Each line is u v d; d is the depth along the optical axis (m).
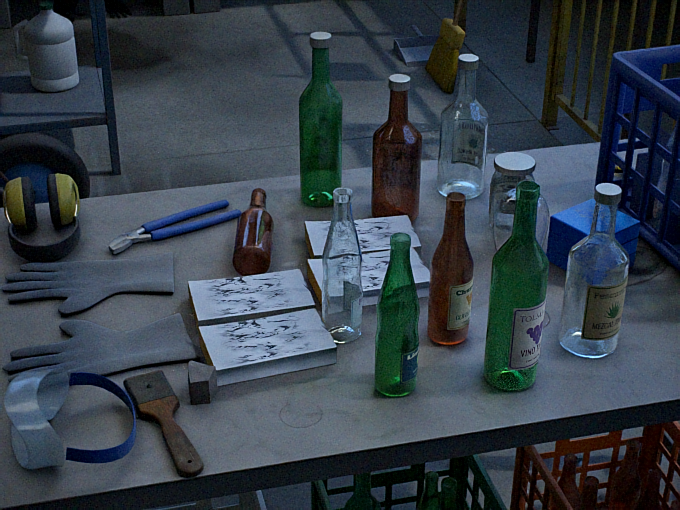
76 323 1.734
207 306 1.747
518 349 1.577
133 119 4.429
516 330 1.561
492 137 4.305
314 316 1.723
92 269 1.875
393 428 1.550
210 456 1.501
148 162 4.118
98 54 4.268
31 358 1.661
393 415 1.574
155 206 2.073
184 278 1.868
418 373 1.654
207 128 4.362
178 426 1.532
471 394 1.614
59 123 3.889
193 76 4.794
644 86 1.887
